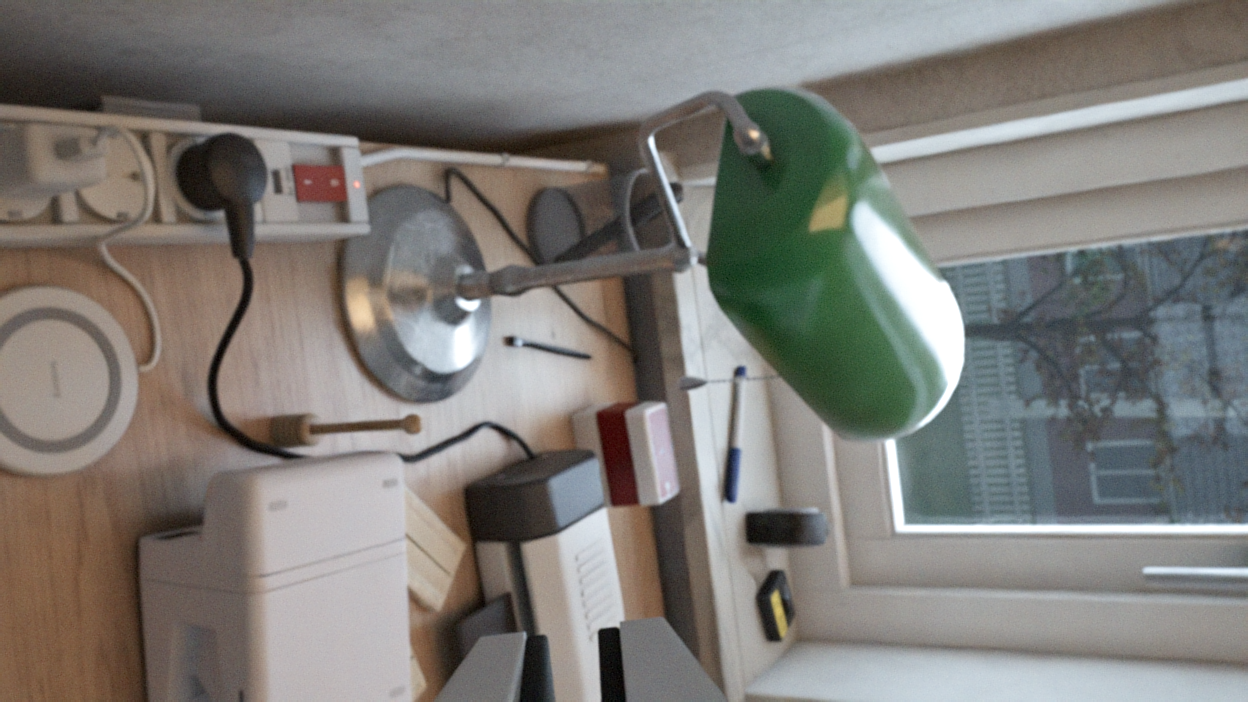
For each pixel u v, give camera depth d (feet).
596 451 3.028
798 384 1.922
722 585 3.316
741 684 3.367
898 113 2.978
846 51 2.603
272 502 1.722
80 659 1.758
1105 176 3.177
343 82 2.267
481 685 0.273
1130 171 3.143
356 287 2.328
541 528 2.560
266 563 1.710
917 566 3.675
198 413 1.994
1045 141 3.251
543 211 3.021
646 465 2.961
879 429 2.076
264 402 2.128
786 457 3.773
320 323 2.274
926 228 3.551
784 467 3.780
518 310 2.892
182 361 1.975
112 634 1.809
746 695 3.374
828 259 1.646
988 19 2.444
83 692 1.757
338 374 2.306
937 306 1.962
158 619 1.814
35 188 1.530
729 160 1.714
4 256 1.710
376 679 1.915
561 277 2.314
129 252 1.901
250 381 2.103
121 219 1.754
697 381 2.366
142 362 1.904
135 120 1.792
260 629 1.702
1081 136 3.199
